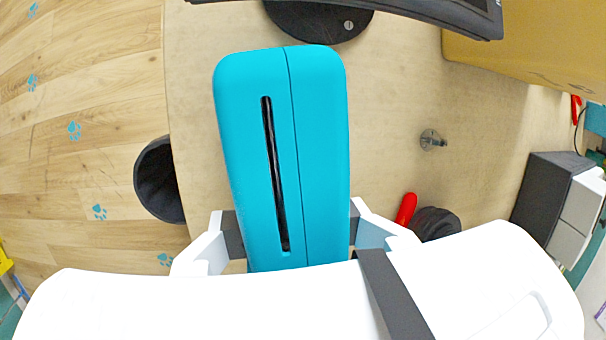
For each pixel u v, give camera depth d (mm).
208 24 157
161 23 716
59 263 975
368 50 186
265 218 80
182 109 177
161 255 1076
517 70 153
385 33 182
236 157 71
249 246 84
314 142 74
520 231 70
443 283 57
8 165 686
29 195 789
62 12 542
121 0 627
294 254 88
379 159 226
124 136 843
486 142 248
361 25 172
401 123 216
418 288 57
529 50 97
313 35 169
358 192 235
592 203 147
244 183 74
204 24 156
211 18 155
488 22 82
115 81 753
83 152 816
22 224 823
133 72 761
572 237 182
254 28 165
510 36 110
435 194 258
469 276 57
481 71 211
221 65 63
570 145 328
